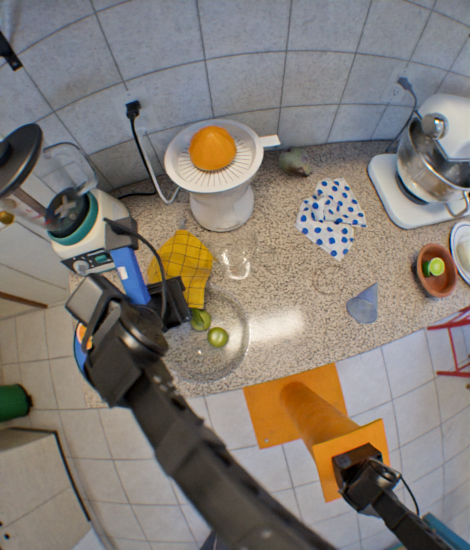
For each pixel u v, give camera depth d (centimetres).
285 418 125.8
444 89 44.8
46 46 21.0
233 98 45.5
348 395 129.5
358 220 57.8
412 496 27.6
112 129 43.9
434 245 51.9
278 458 120.4
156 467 118.0
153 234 58.6
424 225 57.2
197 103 44.6
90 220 43.1
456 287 54.3
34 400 125.7
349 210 59.4
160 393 16.7
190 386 49.6
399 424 122.7
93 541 83.7
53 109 33.0
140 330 21.4
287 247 57.4
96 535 94.9
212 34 30.3
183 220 59.4
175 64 34.5
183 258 52.1
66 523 76.2
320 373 132.2
